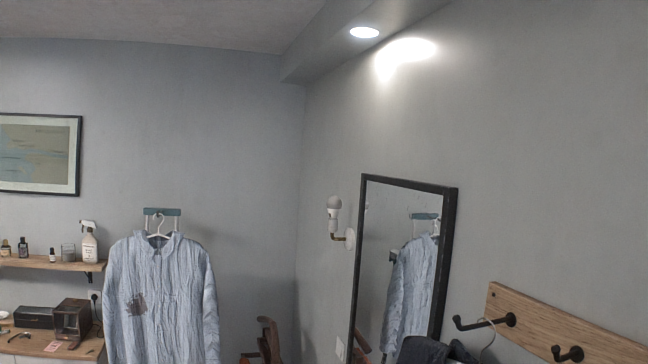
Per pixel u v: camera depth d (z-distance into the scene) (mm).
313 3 1313
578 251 503
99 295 1829
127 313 1501
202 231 2019
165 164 1930
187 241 1617
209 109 1988
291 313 2220
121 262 1503
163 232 1947
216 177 2027
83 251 1712
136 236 1540
